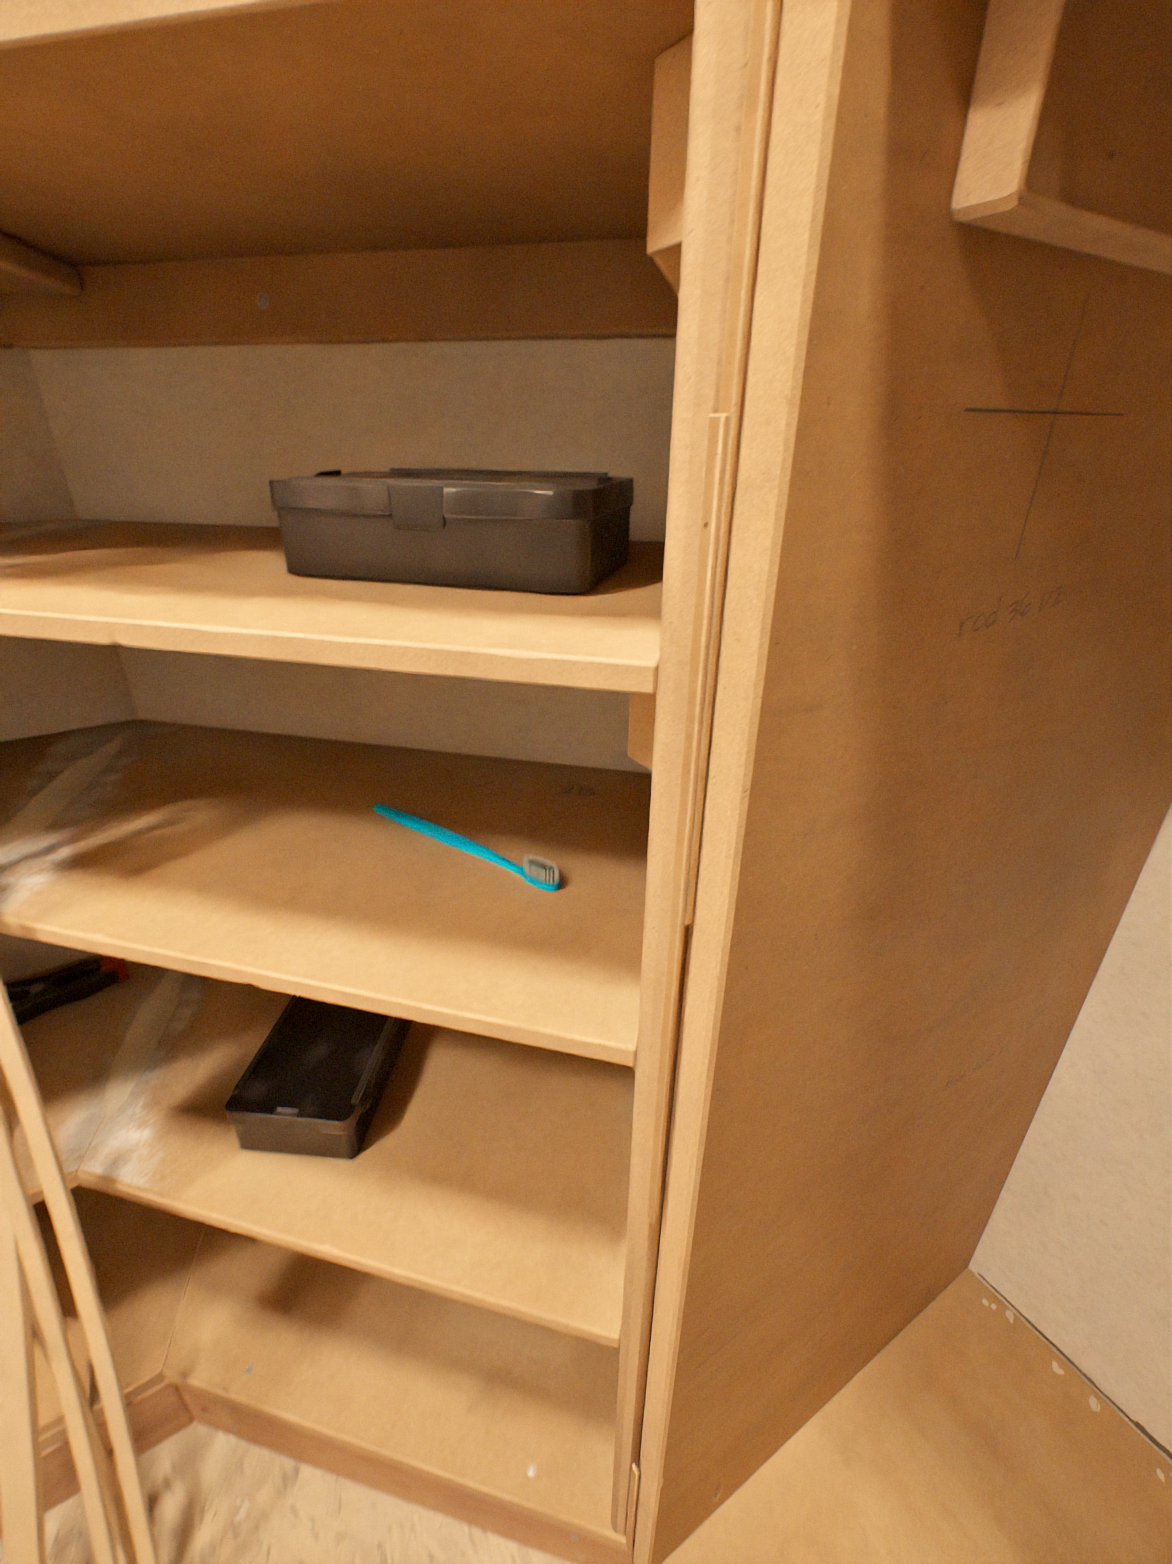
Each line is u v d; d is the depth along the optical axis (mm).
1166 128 191
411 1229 520
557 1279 490
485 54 221
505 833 520
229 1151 575
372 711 652
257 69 232
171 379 558
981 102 173
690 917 275
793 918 284
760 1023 303
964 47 170
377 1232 518
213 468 583
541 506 331
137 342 532
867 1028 366
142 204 373
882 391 199
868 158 167
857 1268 529
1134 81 178
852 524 213
